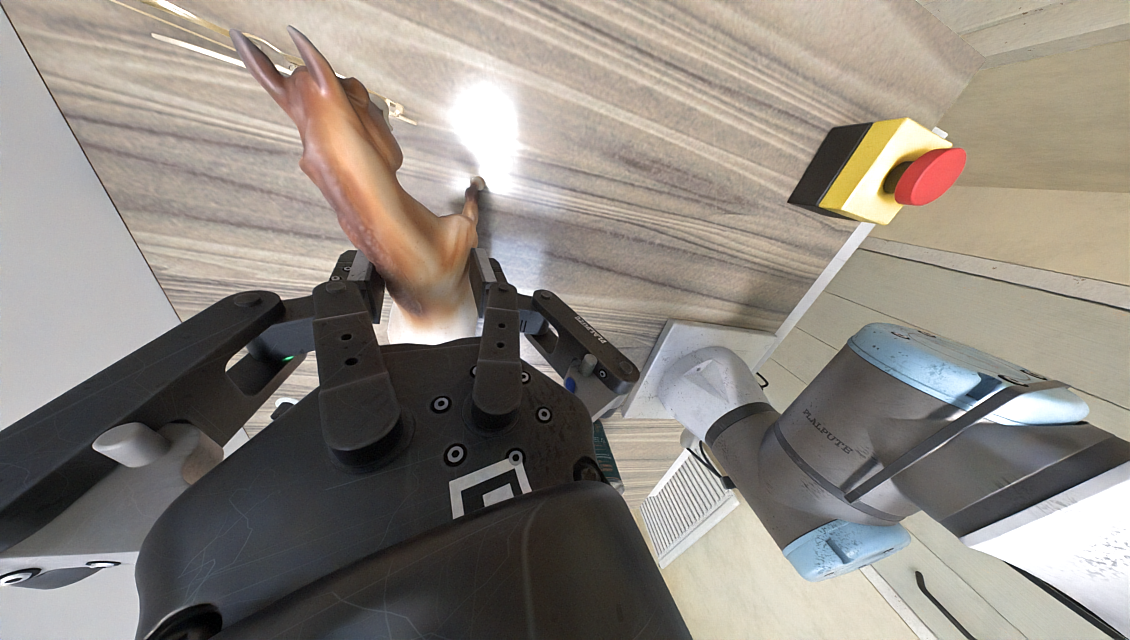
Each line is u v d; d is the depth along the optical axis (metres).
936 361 0.144
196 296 0.212
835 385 0.188
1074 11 0.235
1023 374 0.146
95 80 0.145
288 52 0.153
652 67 0.187
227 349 0.059
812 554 0.191
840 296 0.815
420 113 0.178
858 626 0.685
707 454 1.147
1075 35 0.235
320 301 0.076
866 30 0.198
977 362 0.150
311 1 0.144
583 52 0.176
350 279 0.088
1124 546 0.103
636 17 0.172
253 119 0.165
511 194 0.214
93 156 0.160
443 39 0.161
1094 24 0.226
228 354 0.060
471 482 0.051
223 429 0.061
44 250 0.149
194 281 0.206
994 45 0.274
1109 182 0.435
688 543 1.166
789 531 0.207
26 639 0.158
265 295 0.072
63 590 0.171
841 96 0.219
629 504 0.599
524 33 0.166
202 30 0.143
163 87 0.151
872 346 0.171
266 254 0.206
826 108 0.222
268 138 0.171
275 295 0.073
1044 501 0.114
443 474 0.051
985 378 0.136
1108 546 0.105
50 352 0.155
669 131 0.210
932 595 0.584
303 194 0.190
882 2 0.190
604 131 0.203
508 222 0.226
